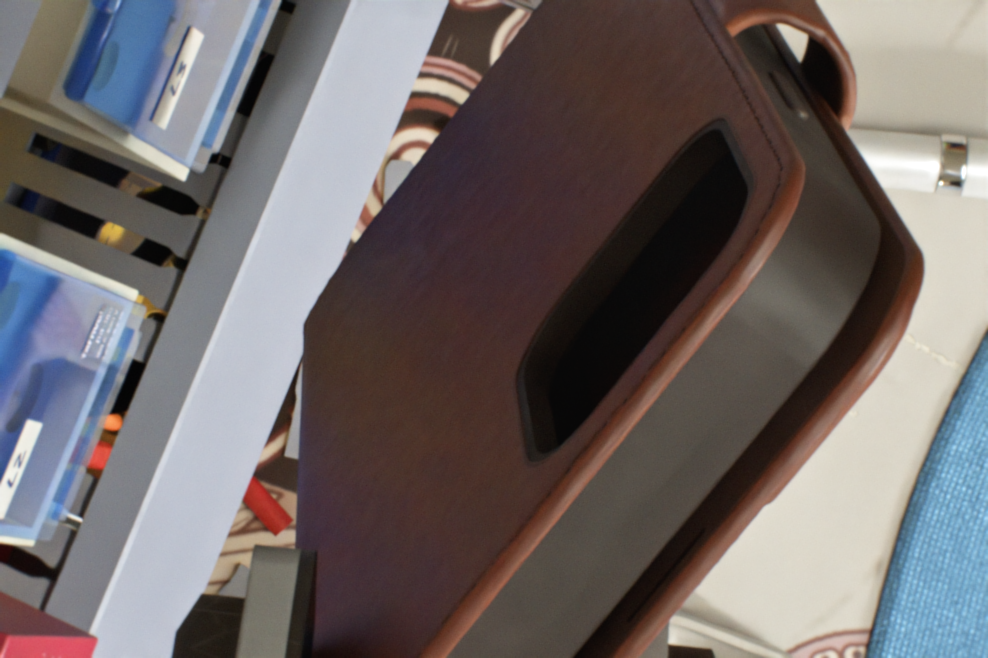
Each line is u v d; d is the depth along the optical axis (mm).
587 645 302
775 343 286
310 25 531
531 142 390
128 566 531
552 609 294
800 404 291
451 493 319
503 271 360
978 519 744
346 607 328
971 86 749
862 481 746
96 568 528
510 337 338
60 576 529
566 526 291
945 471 745
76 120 446
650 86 353
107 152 538
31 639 450
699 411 288
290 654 304
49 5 430
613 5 397
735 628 744
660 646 307
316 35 531
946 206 748
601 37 392
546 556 292
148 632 559
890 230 299
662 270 353
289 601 308
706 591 745
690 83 338
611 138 354
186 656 308
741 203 342
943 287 747
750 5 346
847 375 286
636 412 285
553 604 294
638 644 293
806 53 376
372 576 326
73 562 529
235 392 553
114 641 540
